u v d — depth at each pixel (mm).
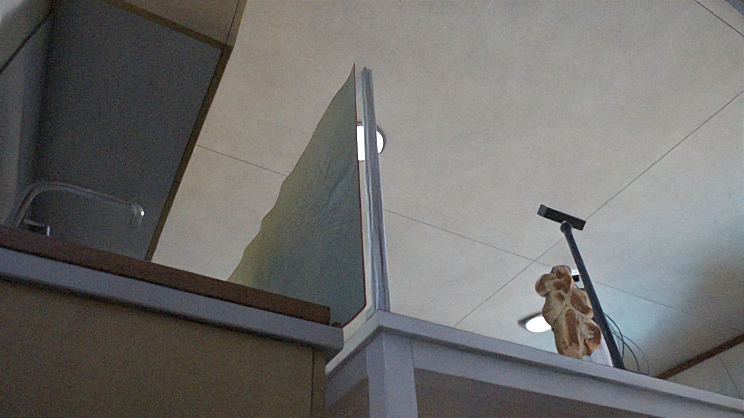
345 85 1113
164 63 1008
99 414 489
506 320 2983
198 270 2486
